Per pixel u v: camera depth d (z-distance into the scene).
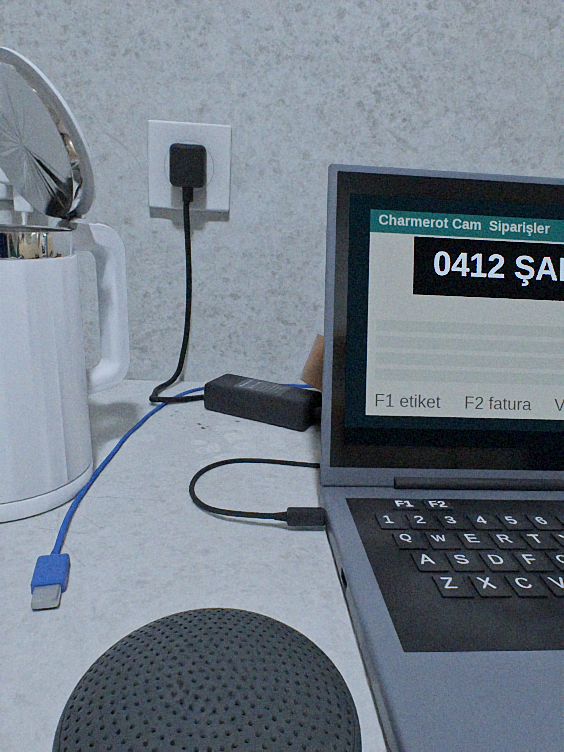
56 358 0.327
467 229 0.371
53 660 0.233
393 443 0.363
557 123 0.568
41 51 0.516
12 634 0.246
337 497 0.347
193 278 0.587
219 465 0.415
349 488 0.359
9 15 0.505
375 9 0.526
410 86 0.548
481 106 0.558
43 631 0.248
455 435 0.367
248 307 0.601
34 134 0.320
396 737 0.191
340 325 0.362
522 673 0.219
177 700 0.165
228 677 0.173
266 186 0.565
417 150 0.566
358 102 0.549
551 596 0.265
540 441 0.372
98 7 0.509
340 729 0.171
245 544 0.321
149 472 0.401
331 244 0.363
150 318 0.596
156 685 0.170
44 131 0.312
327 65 0.537
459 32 0.537
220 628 0.197
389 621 0.243
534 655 0.228
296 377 0.628
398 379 0.364
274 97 0.542
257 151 0.555
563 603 0.260
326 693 0.179
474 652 0.228
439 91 0.551
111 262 0.389
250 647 0.187
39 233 0.304
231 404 0.514
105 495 0.366
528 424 0.371
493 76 0.551
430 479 0.363
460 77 0.549
